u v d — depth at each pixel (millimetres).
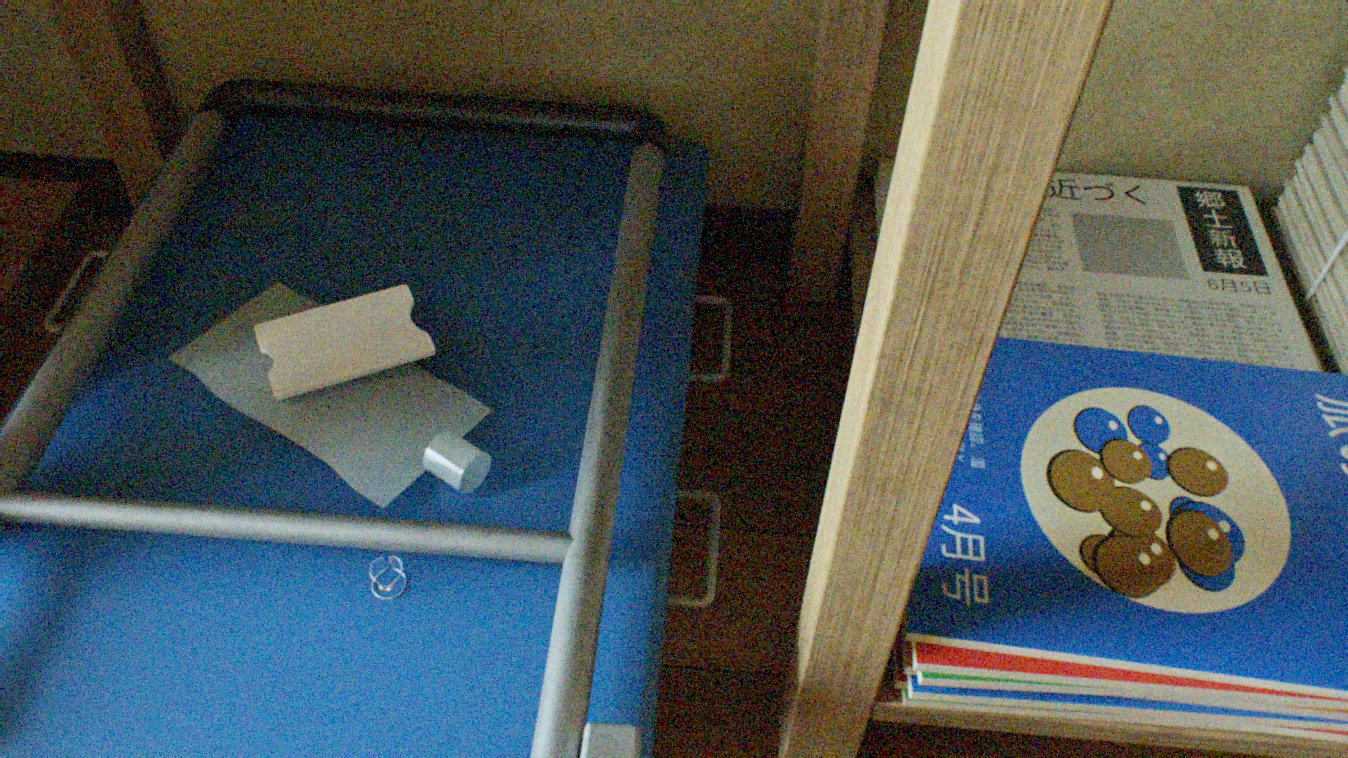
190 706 531
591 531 560
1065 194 838
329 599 571
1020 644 548
